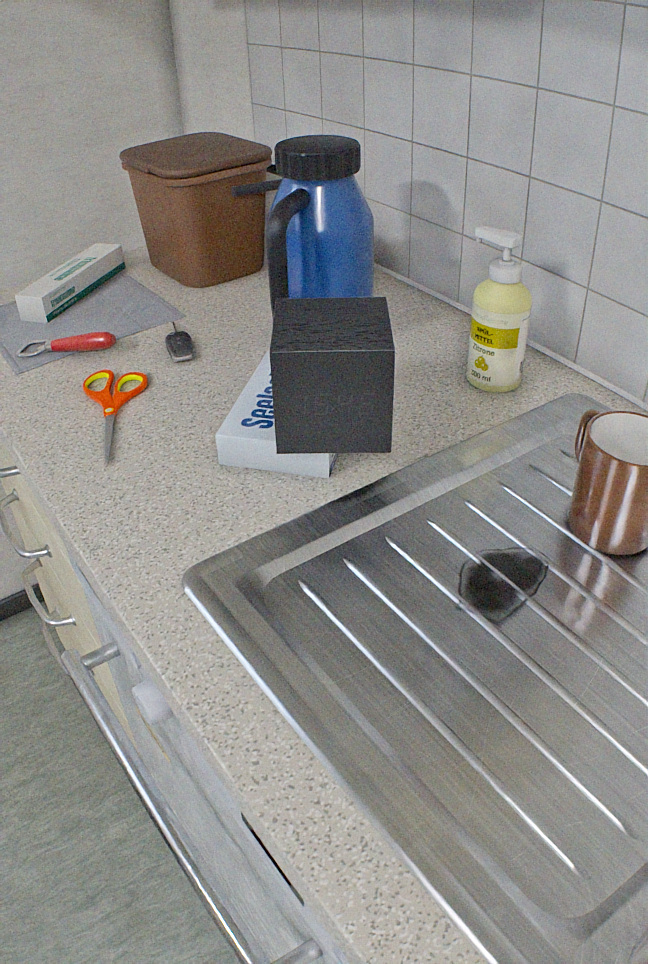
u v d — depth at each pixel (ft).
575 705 1.671
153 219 3.424
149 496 2.329
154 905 4.300
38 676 5.661
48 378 2.940
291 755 1.630
